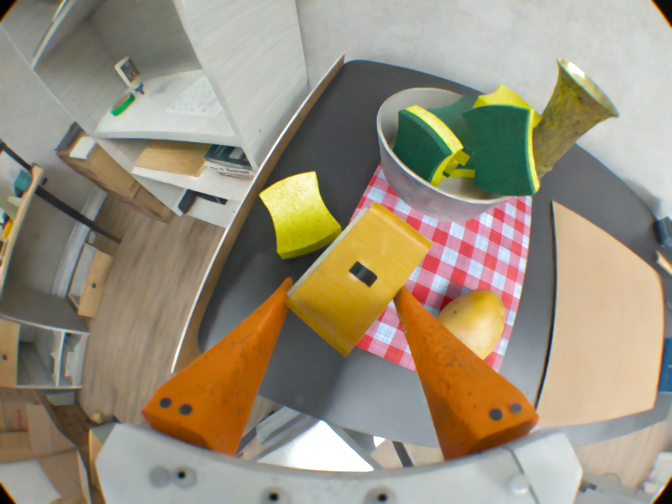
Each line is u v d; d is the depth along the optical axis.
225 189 0.674
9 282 0.501
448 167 0.240
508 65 0.298
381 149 0.251
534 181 0.170
